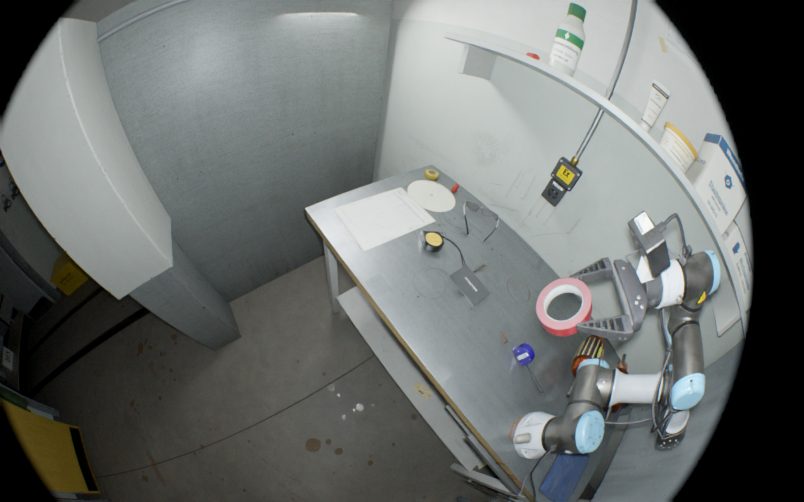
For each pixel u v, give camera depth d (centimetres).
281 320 137.9
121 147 38.6
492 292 61.4
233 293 137.2
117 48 18.4
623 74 18.1
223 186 85.2
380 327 118.0
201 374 110.0
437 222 76.6
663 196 23.2
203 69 46.2
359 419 107.4
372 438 101.4
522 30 35.1
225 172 81.3
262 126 77.1
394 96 97.1
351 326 139.8
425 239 67.6
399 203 80.6
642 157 25.8
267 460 87.6
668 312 26.5
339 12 53.4
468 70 49.1
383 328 117.8
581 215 52.3
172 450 75.9
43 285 77.1
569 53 22.5
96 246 37.1
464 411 42.3
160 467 65.3
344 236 69.6
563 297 61.7
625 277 17.7
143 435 74.2
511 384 45.6
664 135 13.0
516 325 55.4
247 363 119.3
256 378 114.9
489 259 68.8
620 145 30.9
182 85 45.5
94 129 22.8
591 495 41.0
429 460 93.7
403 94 92.0
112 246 41.8
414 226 74.2
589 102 33.1
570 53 22.3
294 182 108.2
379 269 63.5
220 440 89.2
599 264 23.7
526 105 51.5
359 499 79.2
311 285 154.5
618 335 15.0
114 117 32.6
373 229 72.0
